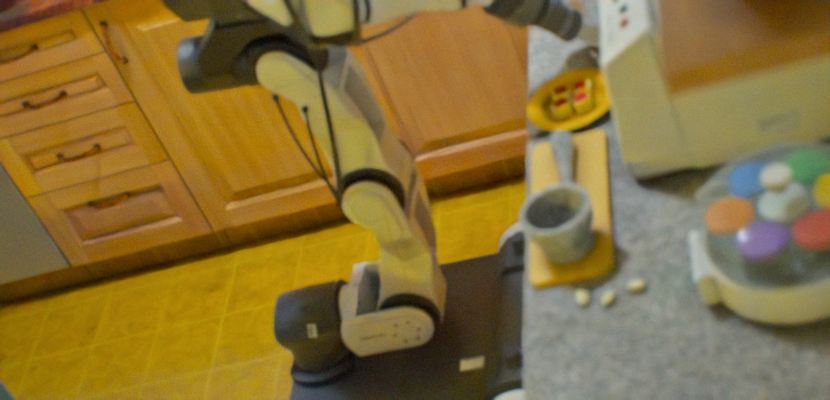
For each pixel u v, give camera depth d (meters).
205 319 3.960
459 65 3.647
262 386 3.670
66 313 4.222
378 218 2.986
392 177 2.963
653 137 2.224
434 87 3.696
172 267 4.198
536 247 2.249
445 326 3.327
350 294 3.253
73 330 4.147
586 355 2.061
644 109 2.192
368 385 3.276
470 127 3.767
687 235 2.166
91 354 4.032
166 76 3.747
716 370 1.952
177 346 3.918
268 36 2.809
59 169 3.969
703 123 2.195
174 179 3.958
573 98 2.475
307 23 2.352
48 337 4.167
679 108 2.183
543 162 2.399
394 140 3.022
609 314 2.104
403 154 3.034
